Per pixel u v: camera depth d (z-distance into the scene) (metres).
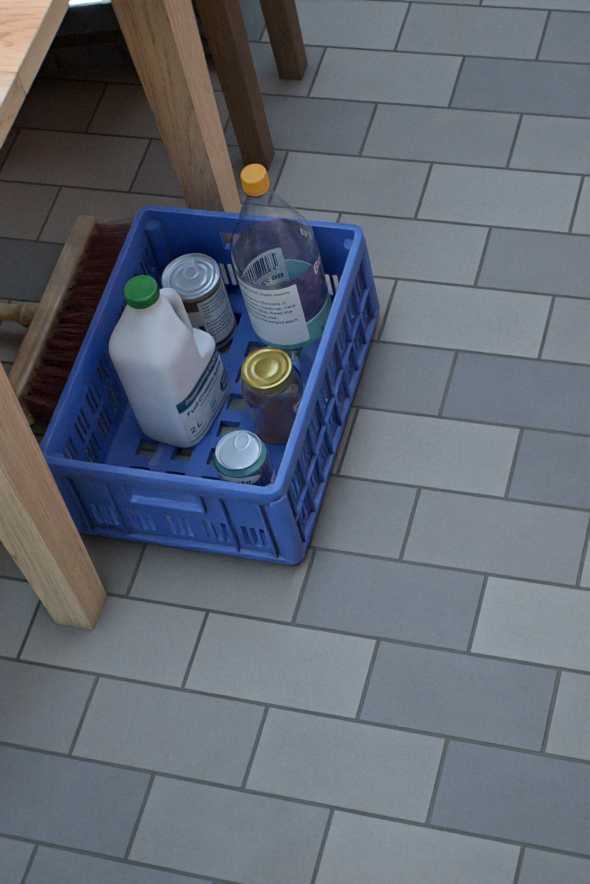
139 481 1.984
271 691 1.985
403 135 2.442
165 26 2.037
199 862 1.883
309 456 2.053
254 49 2.591
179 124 2.183
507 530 2.054
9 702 2.032
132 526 2.099
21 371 2.219
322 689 1.976
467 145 2.412
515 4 2.554
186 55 2.096
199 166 2.244
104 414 2.168
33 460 1.833
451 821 1.863
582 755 1.881
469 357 2.205
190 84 2.123
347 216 2.374
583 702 1.915
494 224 2.323
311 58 2.560
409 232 2.339
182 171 2.262
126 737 1.982
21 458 1.803
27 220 2.468
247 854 1.879
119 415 2.215
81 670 2.041
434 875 1.832
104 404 2.164
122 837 1.914
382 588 2.037
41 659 2.058
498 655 1.964
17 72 1.570
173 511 2.039
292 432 1.974
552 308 2.228
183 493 1.981
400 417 2.170
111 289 2.141
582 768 1.872
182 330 2.053
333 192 2.403
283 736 1.951
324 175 2.424
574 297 2.232
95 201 2.468
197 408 2.137
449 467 2.117
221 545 2.078
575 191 2.332
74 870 1.901
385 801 1.888
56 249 2.427
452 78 2.490
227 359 2.252
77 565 1.992
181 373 2.073
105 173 2.496
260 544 2.051
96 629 2.069
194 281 2.195
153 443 2.207
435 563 2.044
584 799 1.852
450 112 2.452
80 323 2.262
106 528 2.119
